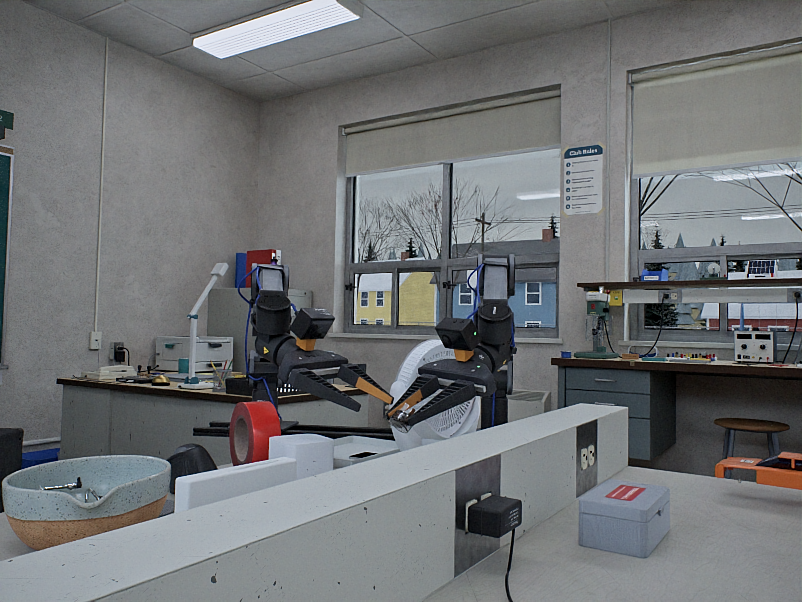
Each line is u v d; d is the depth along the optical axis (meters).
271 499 0.575
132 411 3.177
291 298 4.968
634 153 4.015
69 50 4.211
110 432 3.253
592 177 4.055
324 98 5.251
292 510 0.541
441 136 4.753
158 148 4.764
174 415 3.012
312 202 5.264
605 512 0.823
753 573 0.757
